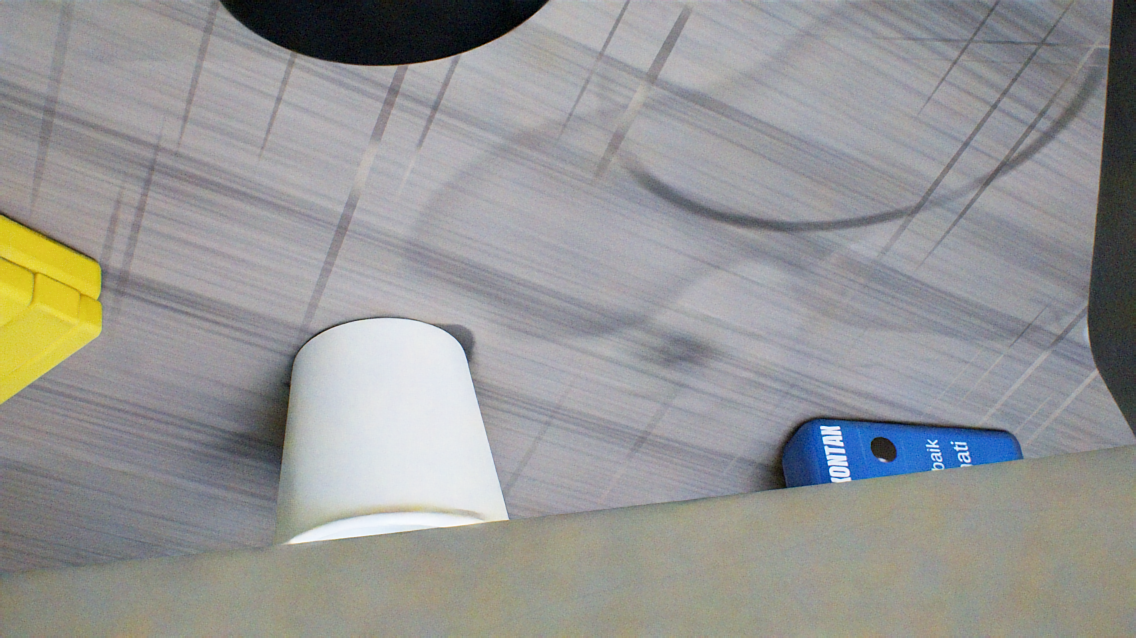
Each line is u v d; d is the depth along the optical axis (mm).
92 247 413
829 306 468
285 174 400
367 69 375
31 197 396
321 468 423
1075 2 382
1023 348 496
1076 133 420
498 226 424
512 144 401
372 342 442
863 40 385
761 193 425
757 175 420
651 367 482
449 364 448
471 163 404
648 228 431
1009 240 453
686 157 411
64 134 380
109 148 386
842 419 516
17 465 487
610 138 403
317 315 445
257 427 484
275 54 368
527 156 405
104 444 483
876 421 519
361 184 406
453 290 443
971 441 522
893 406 513
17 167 387
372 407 430
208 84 373
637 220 428
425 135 395
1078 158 428
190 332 445
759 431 516
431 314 450
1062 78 402
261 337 450
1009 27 386
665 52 382
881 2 376
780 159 416
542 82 385
